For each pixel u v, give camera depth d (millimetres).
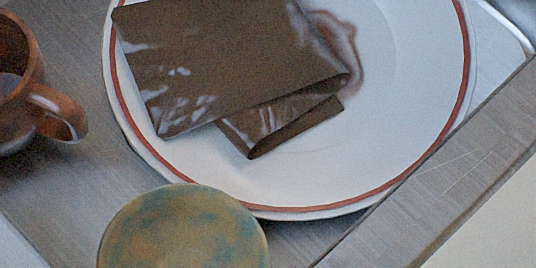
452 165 614
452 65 835
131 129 809
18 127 773
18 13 868
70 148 824
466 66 830
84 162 820
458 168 613
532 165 617
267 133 802
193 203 773
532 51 858
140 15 841
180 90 815
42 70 771
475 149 618
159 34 834
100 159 821
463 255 596
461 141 619
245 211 754
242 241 771
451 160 615
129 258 772
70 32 862
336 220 804
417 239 595
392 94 836
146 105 816
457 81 829
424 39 849
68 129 795
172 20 842
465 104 819
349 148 816
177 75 820
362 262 591
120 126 808
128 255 772
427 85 833
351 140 820
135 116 815
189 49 829
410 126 819
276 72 817
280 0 841
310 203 790
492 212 606
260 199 791
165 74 822
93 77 847
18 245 592
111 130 830
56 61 852
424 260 593
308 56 821
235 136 803
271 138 815
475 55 835
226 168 804
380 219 601
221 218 775
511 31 867
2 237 594
